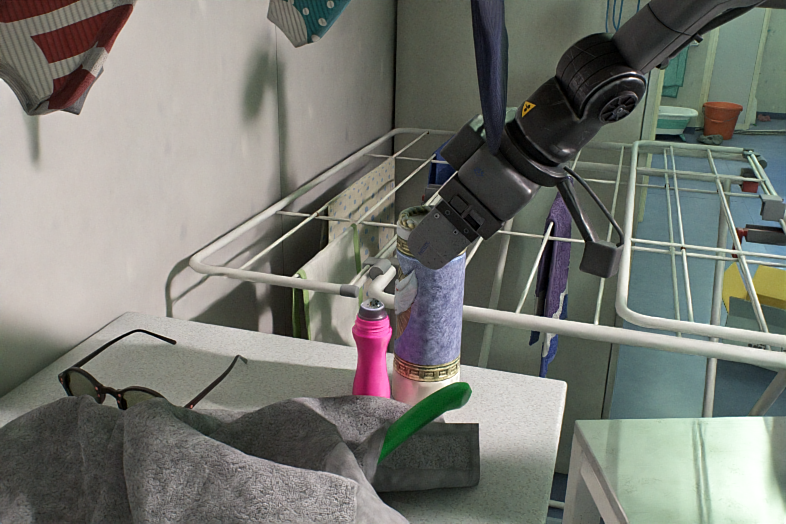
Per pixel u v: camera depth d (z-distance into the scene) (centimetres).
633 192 122.4
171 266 96.5
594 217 177.1
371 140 170.0
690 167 515.9
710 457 77.1
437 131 171.1
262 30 112.6
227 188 108.2
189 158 97.4
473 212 66.7
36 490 54.7
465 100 176.5
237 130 108.9
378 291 86.6
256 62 112.0
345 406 63.7
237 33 105.5
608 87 51.2
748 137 611.1
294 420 58.3
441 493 58.1
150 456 51.3
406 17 174.0
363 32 156.0
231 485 48.9
